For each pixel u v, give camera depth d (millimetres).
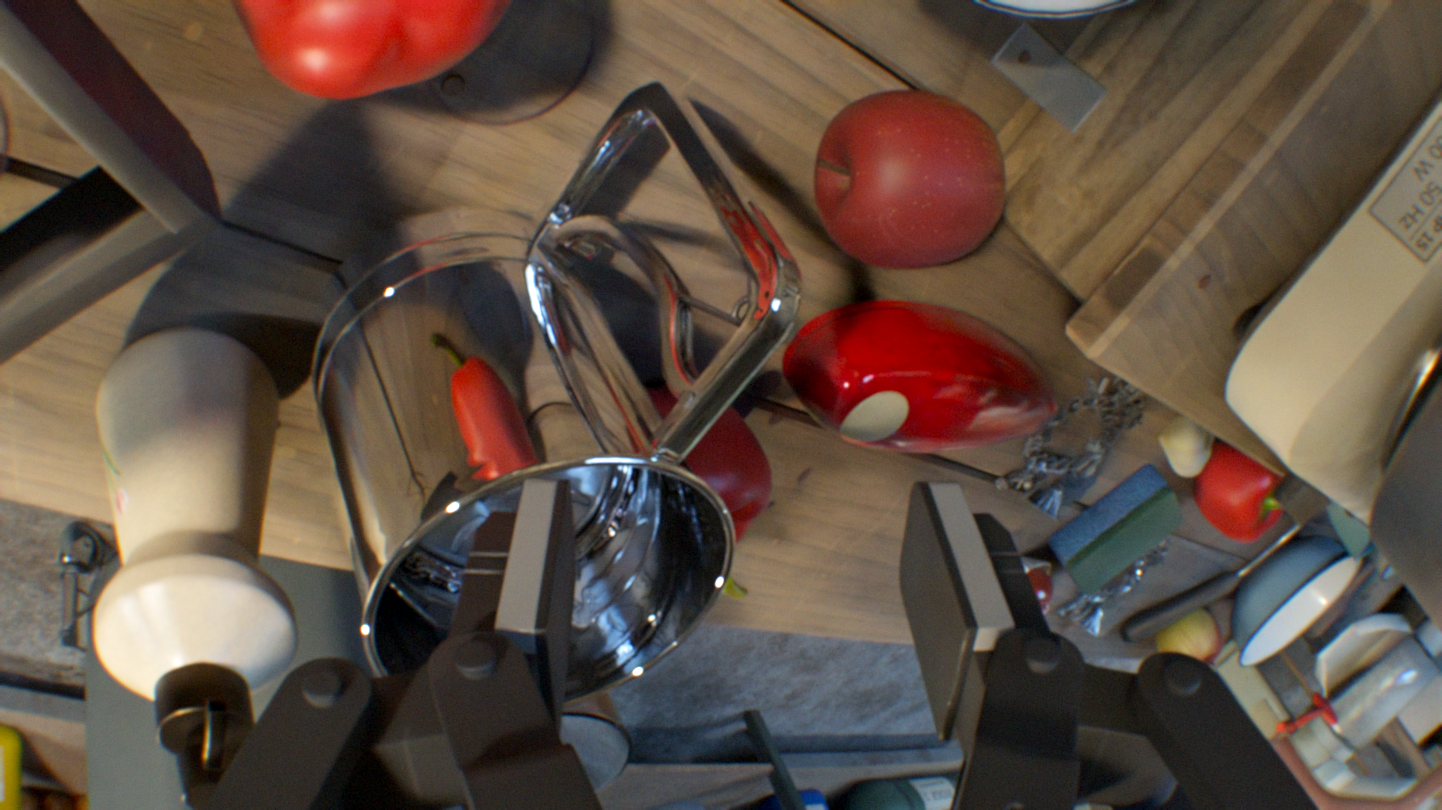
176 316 335
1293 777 103
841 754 2743
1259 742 108
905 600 165
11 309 219
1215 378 403
